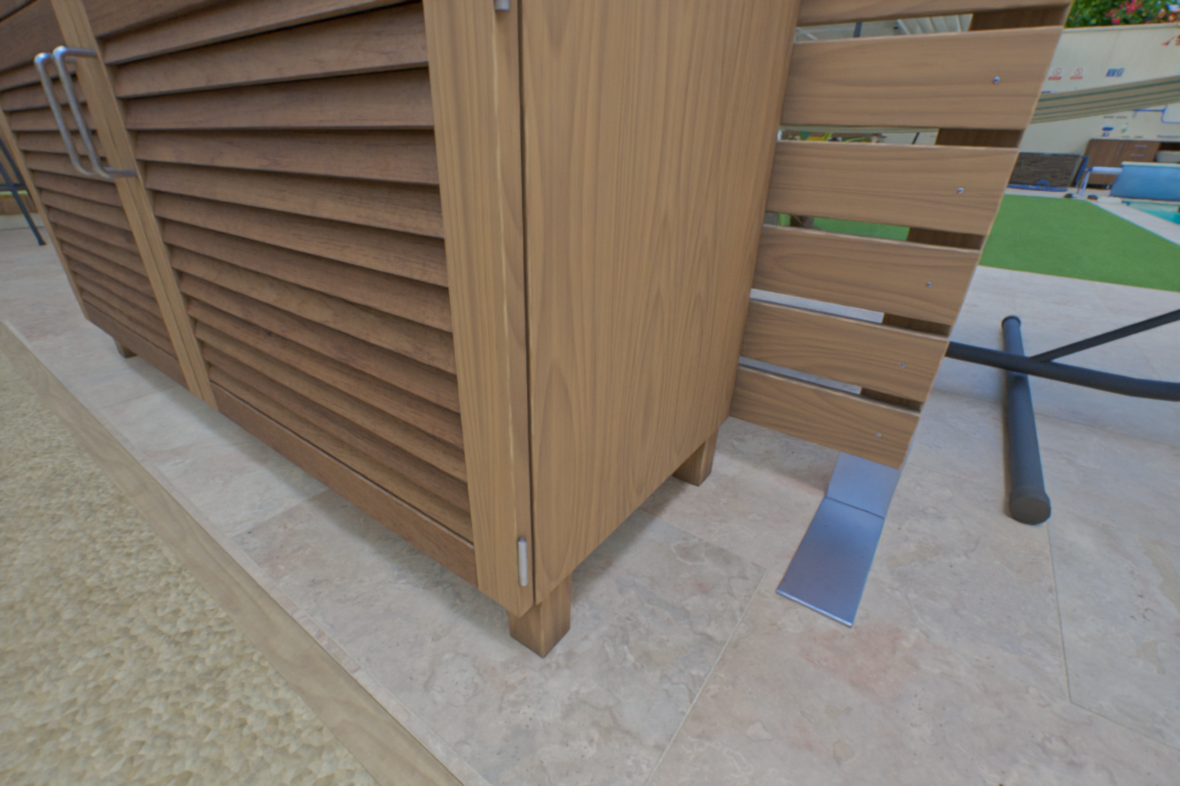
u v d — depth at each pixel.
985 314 1.746
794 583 0.641
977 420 1.051
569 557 0.511
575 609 0.606
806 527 0.745
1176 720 0.493
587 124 0.340
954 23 8.945
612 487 0.544
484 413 0.387
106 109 0.624
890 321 0.660
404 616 0.591
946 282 0.592
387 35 0.317
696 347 0.620
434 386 0.425
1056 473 0.881
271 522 0.727
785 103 0.622
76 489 0.780
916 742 0.474
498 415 0.378
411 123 0.325
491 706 0.499
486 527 0.446
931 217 0.578
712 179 0.520
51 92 0.618
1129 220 4.674
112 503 0.753
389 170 0.356
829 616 0.598
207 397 0.809
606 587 0.638
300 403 0.607
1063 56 9.251
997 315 1.740
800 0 0.568
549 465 0.429
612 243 0.407
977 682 0.529
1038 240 3.333
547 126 0.311
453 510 0.486
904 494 0.820
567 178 0.341
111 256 0.868
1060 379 1.104
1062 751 0.467
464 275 0.344
